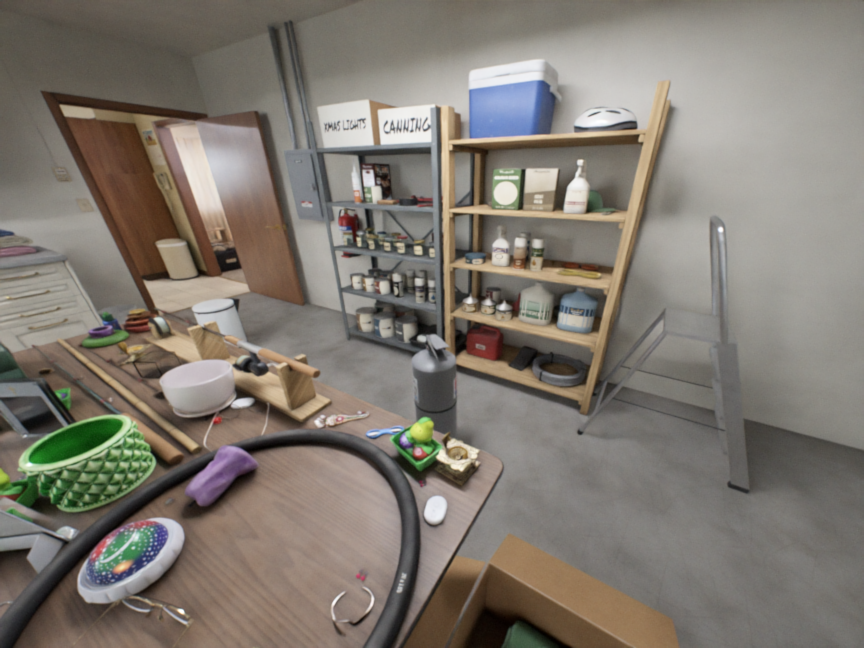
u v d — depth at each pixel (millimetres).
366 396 2064
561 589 872
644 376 2078
